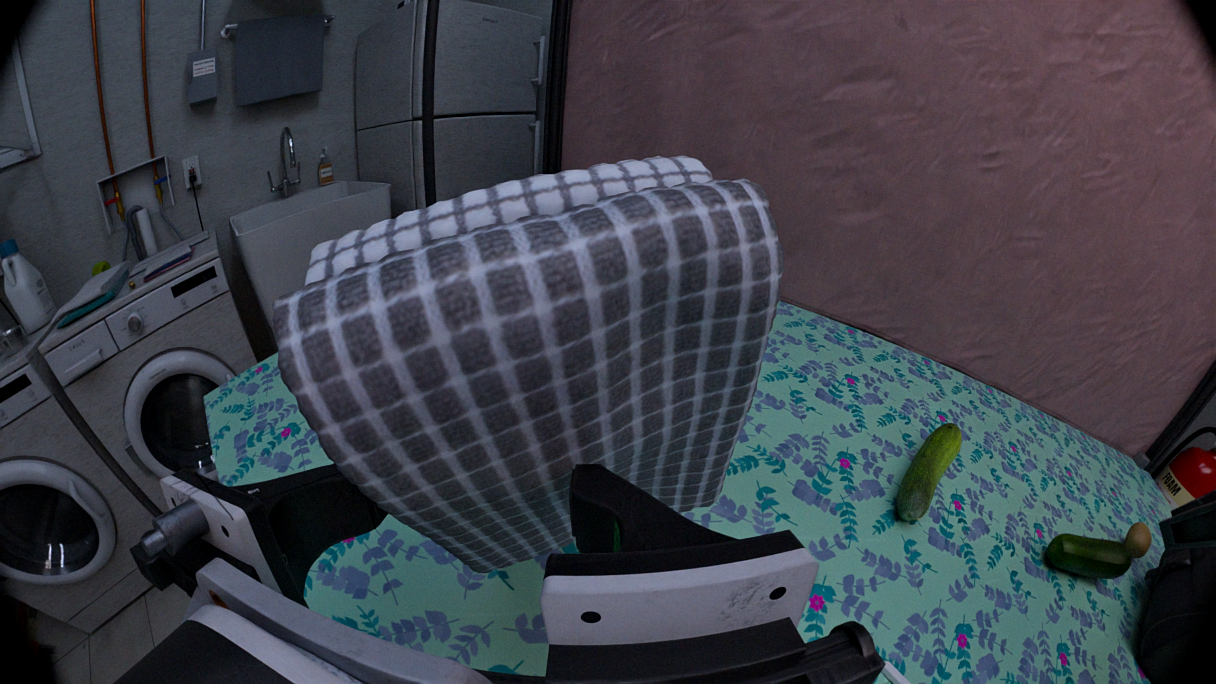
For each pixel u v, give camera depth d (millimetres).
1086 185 209
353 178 1401
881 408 393
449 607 189
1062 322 307
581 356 92
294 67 834
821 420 375
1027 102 235
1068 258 274
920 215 438
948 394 418
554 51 619
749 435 356
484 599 200
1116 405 233
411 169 1130
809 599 202
